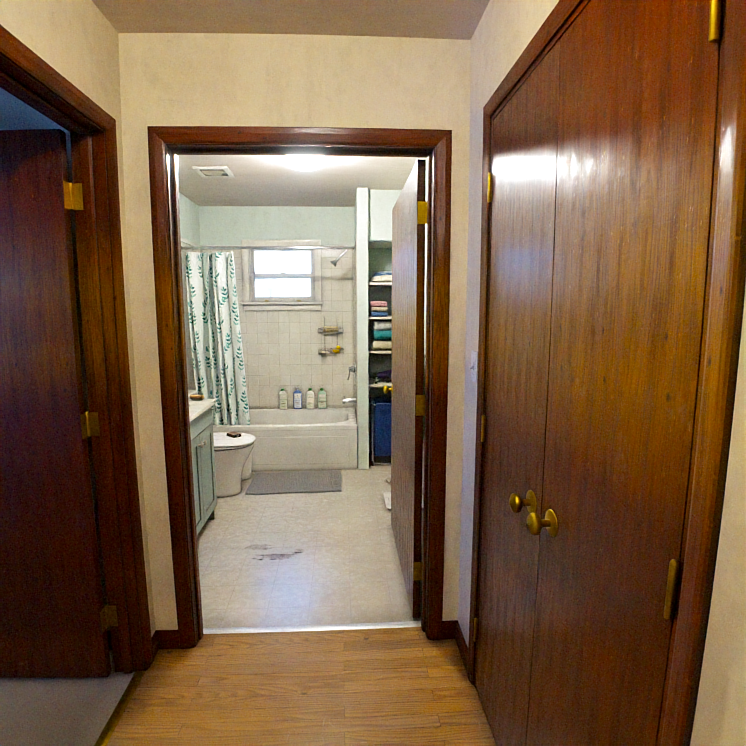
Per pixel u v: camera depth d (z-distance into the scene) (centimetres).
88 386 169.3
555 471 109.6
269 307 478.0
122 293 170.0
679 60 66.2
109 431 171.3
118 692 174.2
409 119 177.3
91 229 161.3
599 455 90.4
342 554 278.6
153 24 162.6
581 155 95.4
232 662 191.2
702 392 62.6
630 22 77.3
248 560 271.5
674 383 69.3
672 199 68.9
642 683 76.2
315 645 201.7
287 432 420.4
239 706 169.1
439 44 174.3
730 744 57.5
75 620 176.1
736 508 57.8
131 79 169.6
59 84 129.8
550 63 108.3
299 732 158.5
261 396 490.7
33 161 154.1
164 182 174.2
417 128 177.9
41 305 160.4
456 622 204.8
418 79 175.5
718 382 58.9
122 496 175.4
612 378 85.8
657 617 72.8
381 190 403.3
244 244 468.5
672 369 69.7
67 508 170.3
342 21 163.1
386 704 170.5
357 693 175.6
